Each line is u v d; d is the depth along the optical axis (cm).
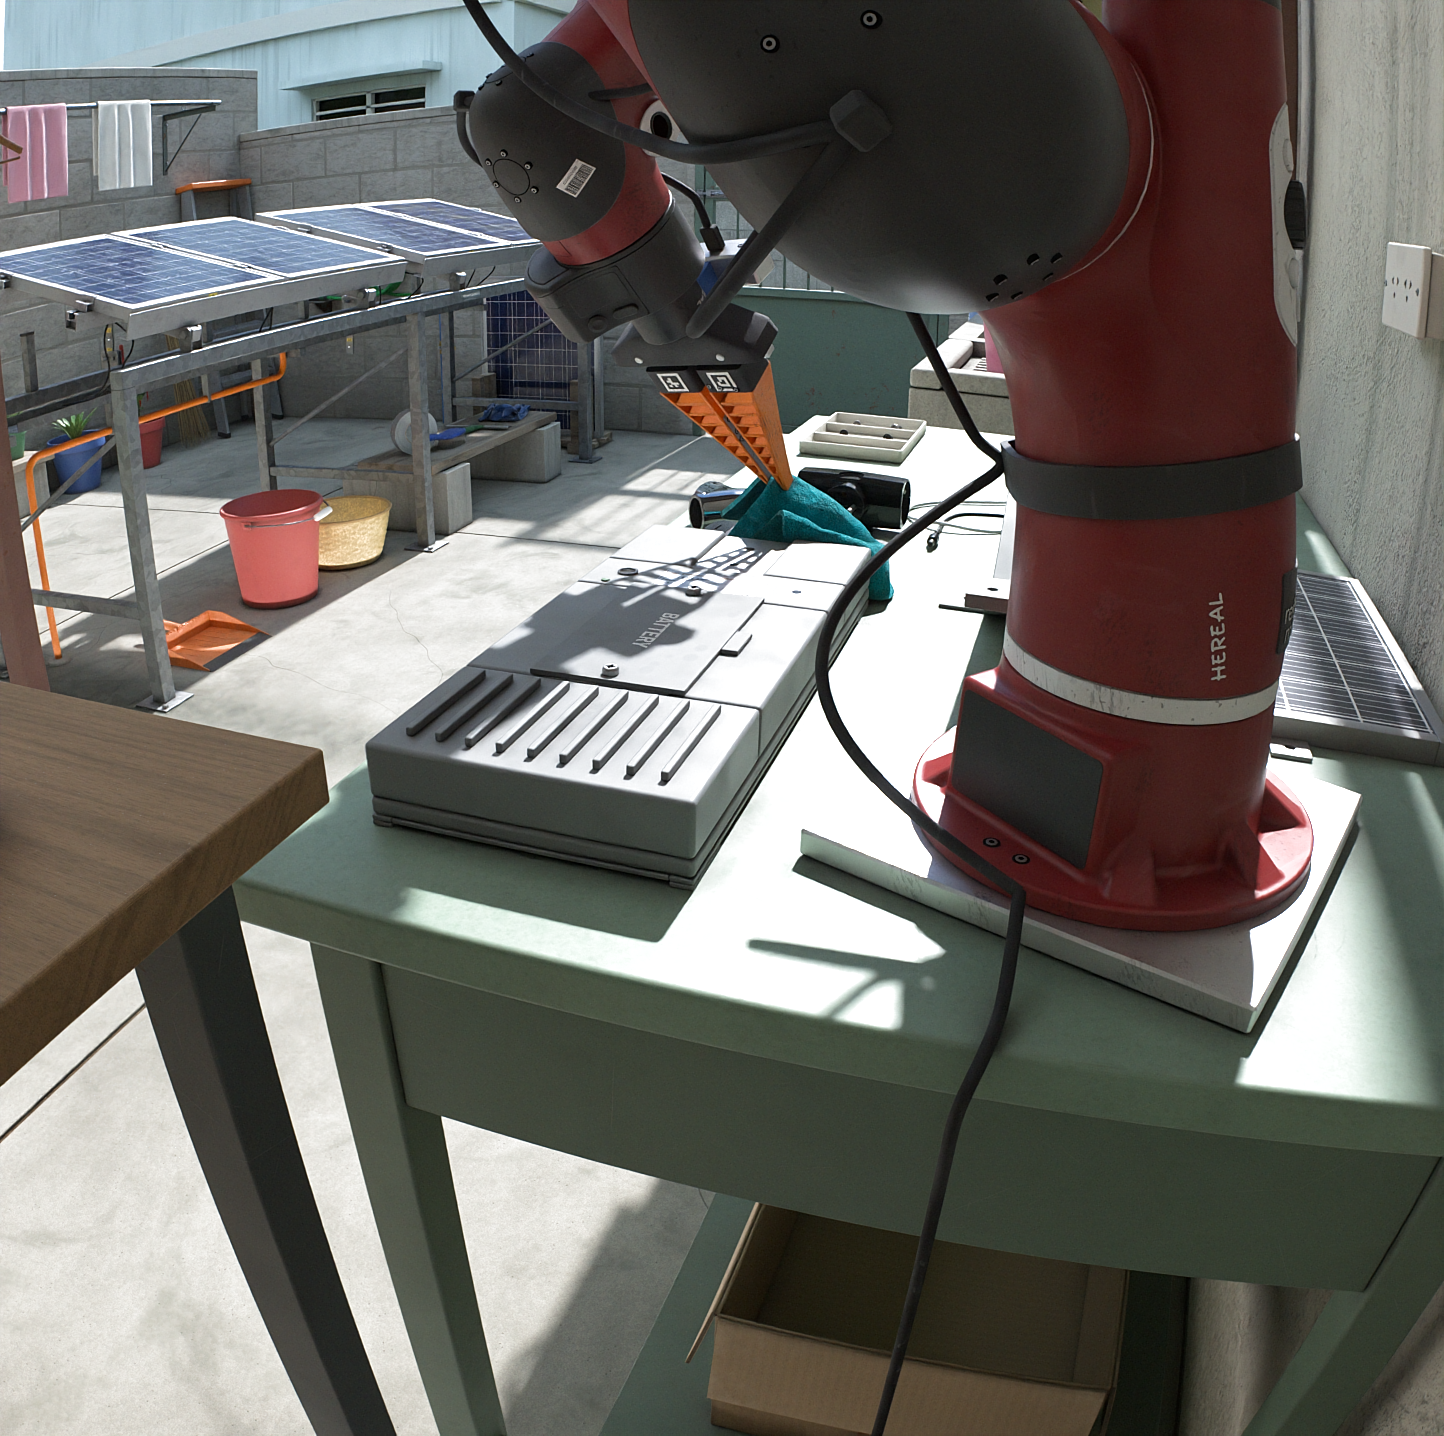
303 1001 159.3
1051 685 50.0
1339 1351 47.2
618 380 500.0
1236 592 45.2
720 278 43.4
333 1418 57.0
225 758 43.1
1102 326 44.6
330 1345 54.2
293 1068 146.3
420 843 56.9
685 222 69.6
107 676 264.2
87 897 34.2
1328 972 46.5
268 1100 47.9
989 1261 94.8
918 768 59.0
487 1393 76.7
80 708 47.1
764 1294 90.8
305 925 53.1
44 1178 122.4
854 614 82.5
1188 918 47.1
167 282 240.5
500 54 41.2
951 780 56.2
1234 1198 46.0
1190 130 39.6
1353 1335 46.5
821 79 27.0
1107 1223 48.8
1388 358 90.8
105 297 221.1
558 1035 54.5
